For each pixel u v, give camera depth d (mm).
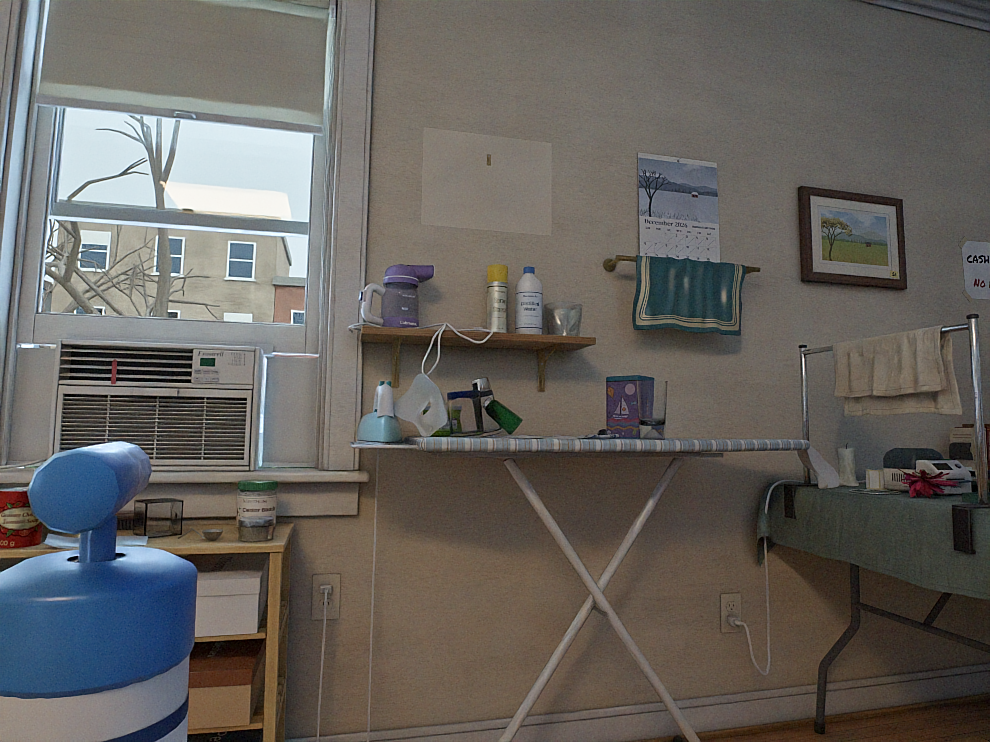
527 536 1779
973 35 2385
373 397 1711
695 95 2048
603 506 1841
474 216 1827
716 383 1969
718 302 1887
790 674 1940
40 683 161
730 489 1947
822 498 1722
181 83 1706
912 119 2267
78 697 164
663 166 1989
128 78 1674
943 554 1371
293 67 1786
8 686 161
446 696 1685
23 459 1582
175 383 1554
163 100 1691
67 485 155
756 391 2001
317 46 1810
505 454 1484
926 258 2222
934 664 2074
